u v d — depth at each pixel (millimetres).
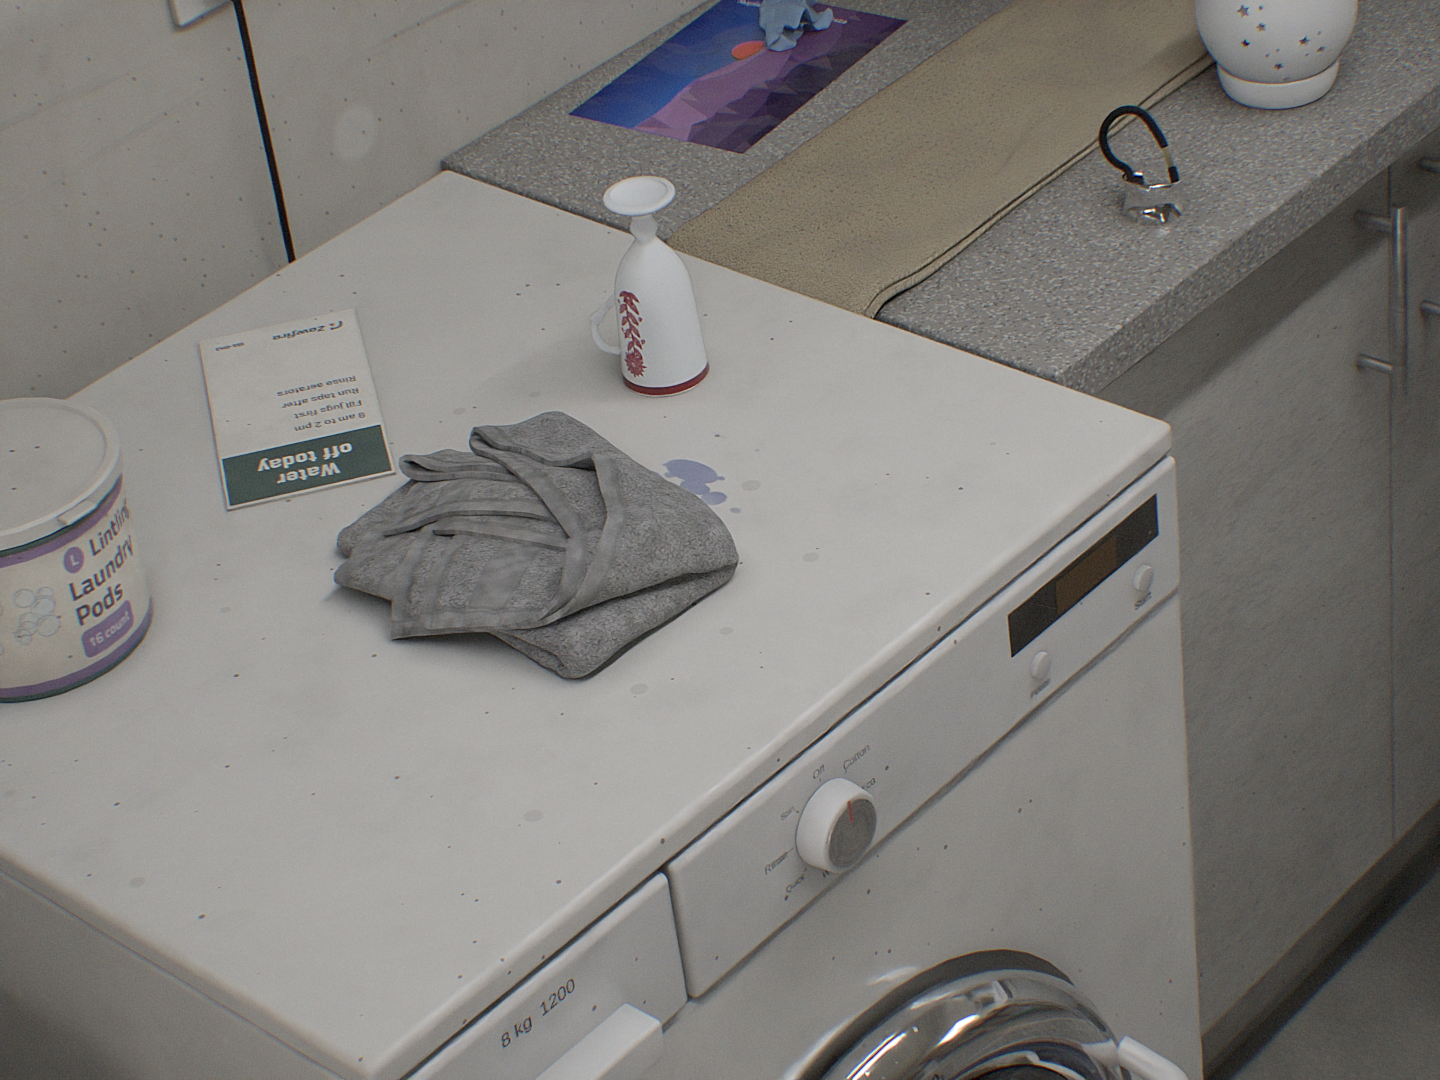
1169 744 2154
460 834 1782
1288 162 2398
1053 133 2453
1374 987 2993
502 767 1826
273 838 1798
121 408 2191
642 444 2079
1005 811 2024
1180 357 2391
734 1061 1884
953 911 2014
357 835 1792
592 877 1740
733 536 1983
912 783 1928
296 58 2418
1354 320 2570
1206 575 2518
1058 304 2274
